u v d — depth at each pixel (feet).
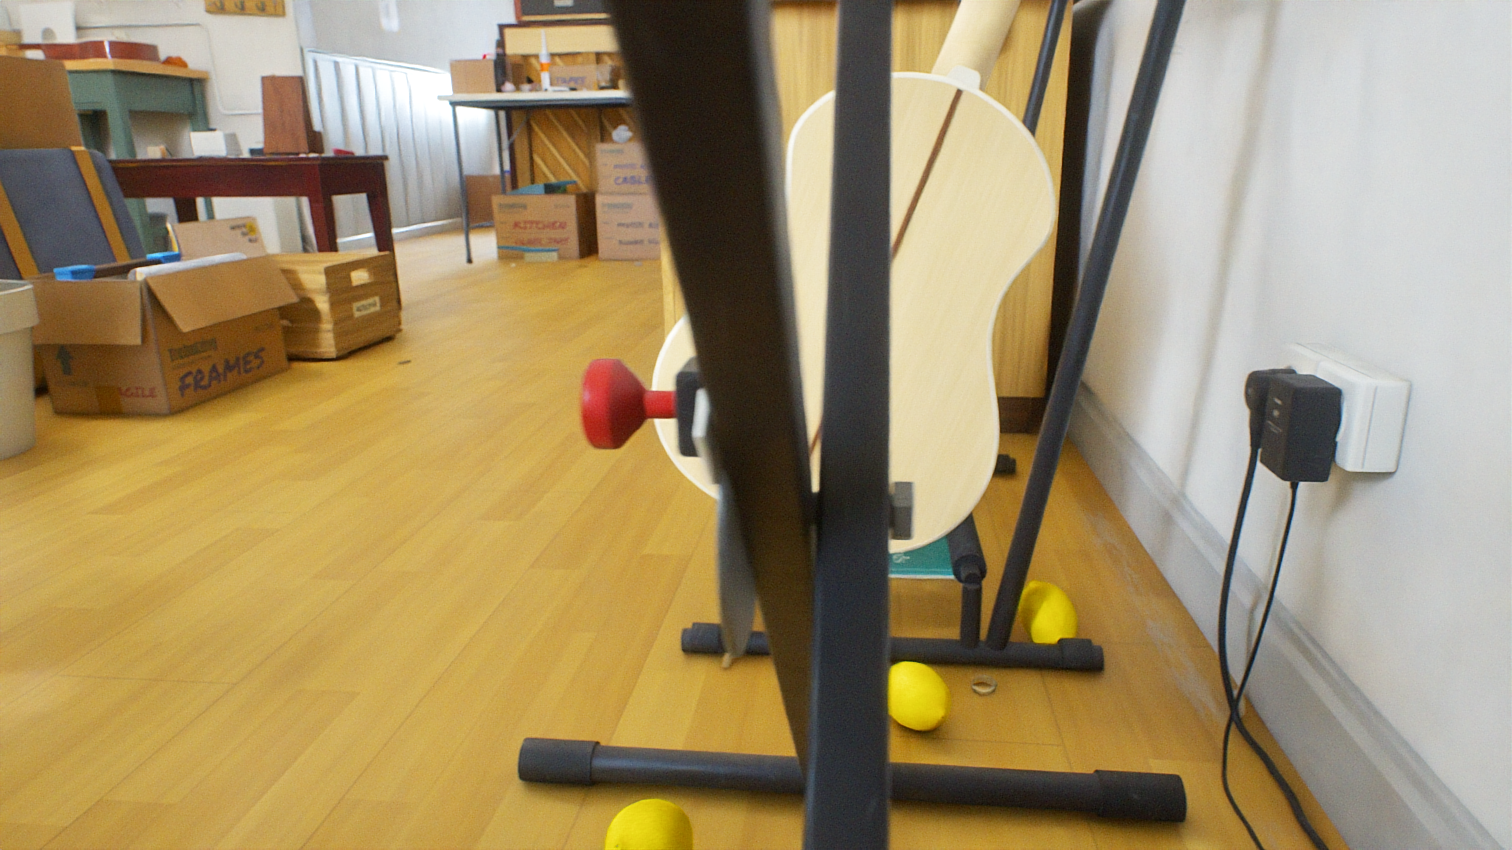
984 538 4.040
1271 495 2.816
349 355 7.963
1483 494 1.853
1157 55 2.486
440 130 20.198
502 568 3.831
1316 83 2.578
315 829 2.367
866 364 1.126
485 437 5.600
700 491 4.654
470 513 4.422
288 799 2.479
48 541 4.186
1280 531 2.751
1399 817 2.037
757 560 1.132
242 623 3.418
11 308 5.200
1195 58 3.547
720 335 0.744
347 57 16.542
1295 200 2.691
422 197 19.434
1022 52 4.890
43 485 4.908
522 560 3.902
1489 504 1.835
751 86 0.537
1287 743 2.575
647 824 2.090
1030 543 2.903
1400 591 2.133
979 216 2.995
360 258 8.044
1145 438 4.096
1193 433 3.496
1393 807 2.060
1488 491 1.839
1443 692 1.971
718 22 0.502
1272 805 2.394
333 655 3.188
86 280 5.989
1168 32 2.469
